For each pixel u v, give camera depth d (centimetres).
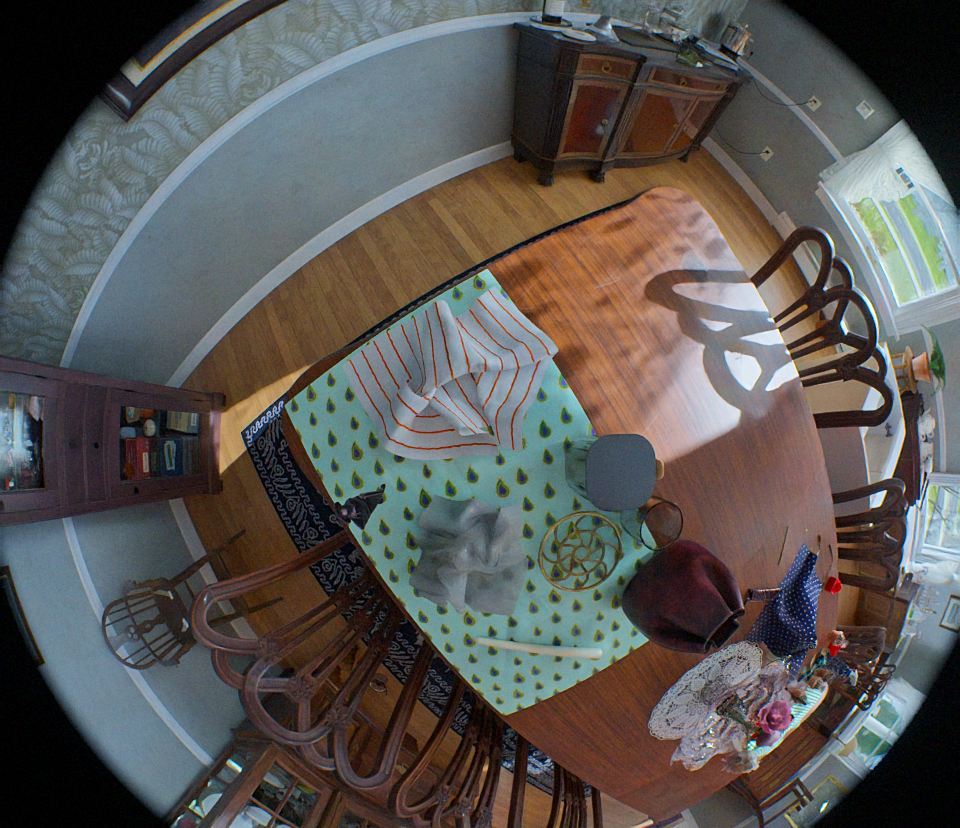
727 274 52.8
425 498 51.1
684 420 51.6
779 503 50.9
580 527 50.9
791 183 95.1
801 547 50.2
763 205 129.4
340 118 69.4
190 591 93.1
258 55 24.1
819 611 49.3
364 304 131.5
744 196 135.2
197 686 65.6
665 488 51.2
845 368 42.1
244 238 92.4
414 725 123.1
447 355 45.8
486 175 134.2
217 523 127.6
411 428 49.8
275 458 128.4
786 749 74.7
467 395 51.5
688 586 36.6
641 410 51.7
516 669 49.8
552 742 48.8
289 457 128.4
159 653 58.1
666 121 86.8
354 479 51.2
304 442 51.5
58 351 34.5
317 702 94.3
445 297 52.4
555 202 133.5
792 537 50.5
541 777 120.0
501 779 120.5
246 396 130.1
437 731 52.5
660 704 48.9
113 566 58.8
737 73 47.8
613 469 38.3
